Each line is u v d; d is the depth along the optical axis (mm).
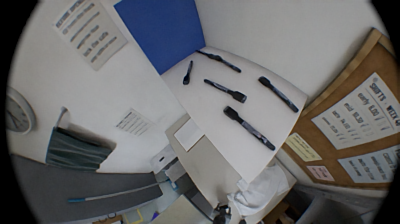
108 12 142
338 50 54
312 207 175
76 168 279
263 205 397
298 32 106
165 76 355
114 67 308
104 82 309
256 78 243
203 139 741
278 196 398
